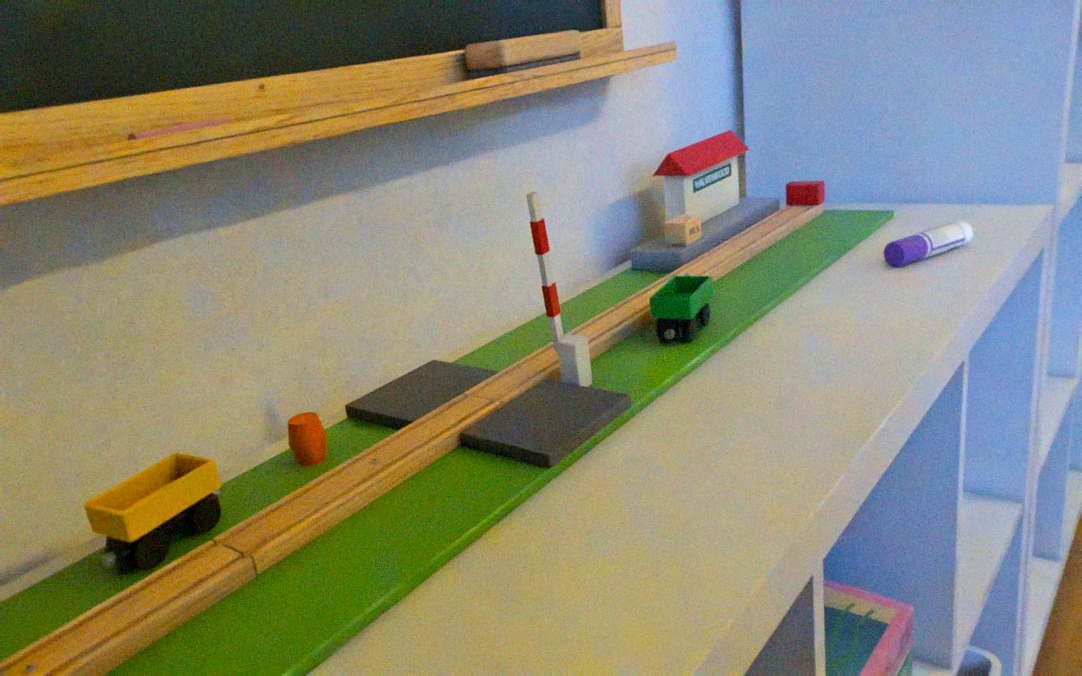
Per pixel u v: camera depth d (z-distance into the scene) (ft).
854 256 3.039
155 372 1.969
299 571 1.550
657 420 2.004
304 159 2.219
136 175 1.602
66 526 1.854
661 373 2.189
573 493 1.738
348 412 2.171
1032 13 3.235
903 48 3.532
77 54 1.730
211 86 1.934
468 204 2.723
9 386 1.734
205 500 1.712
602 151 3.282
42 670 1.319
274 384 2.224
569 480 1.790
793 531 1.526
